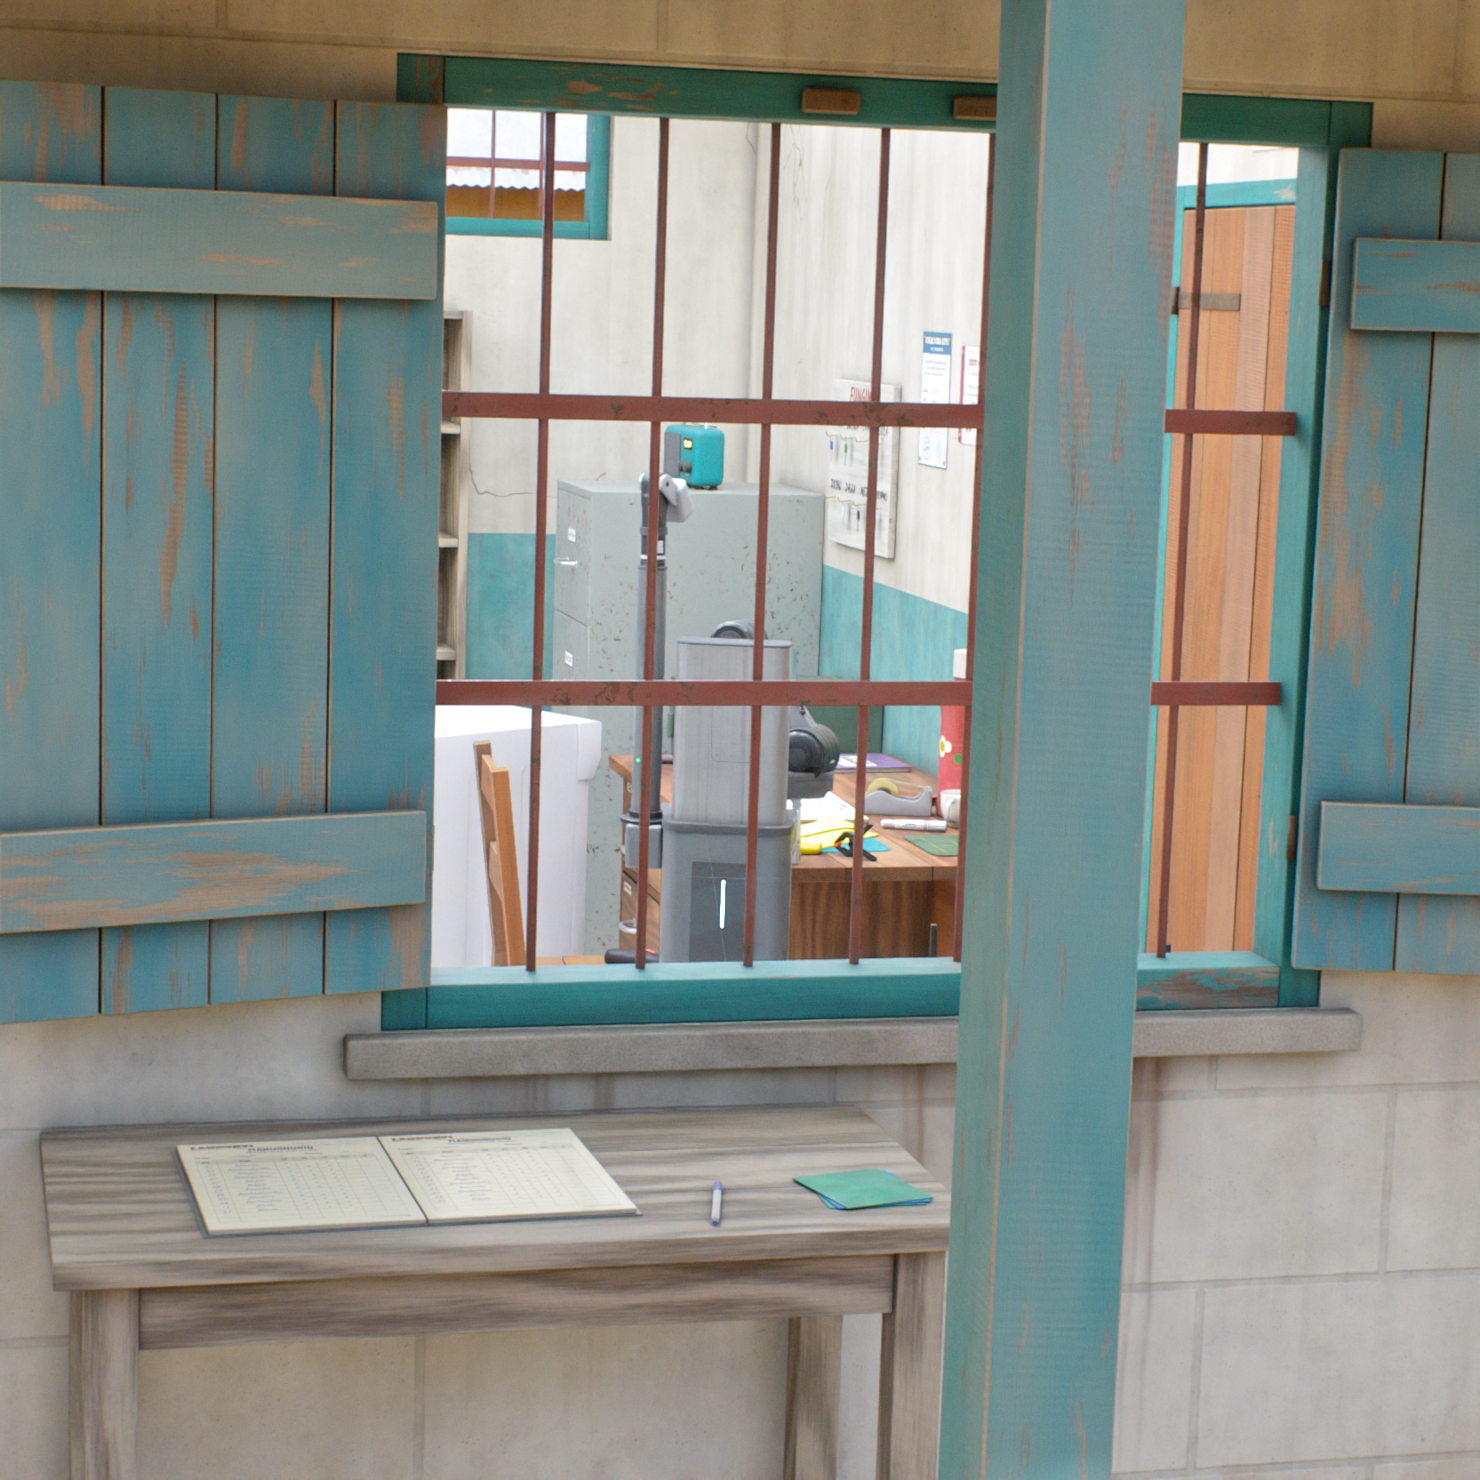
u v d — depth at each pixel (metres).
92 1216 3.012
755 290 8.576
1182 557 3.591
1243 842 5.333
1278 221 5.185
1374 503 3.523
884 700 3.521
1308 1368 3.715
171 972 3.210
